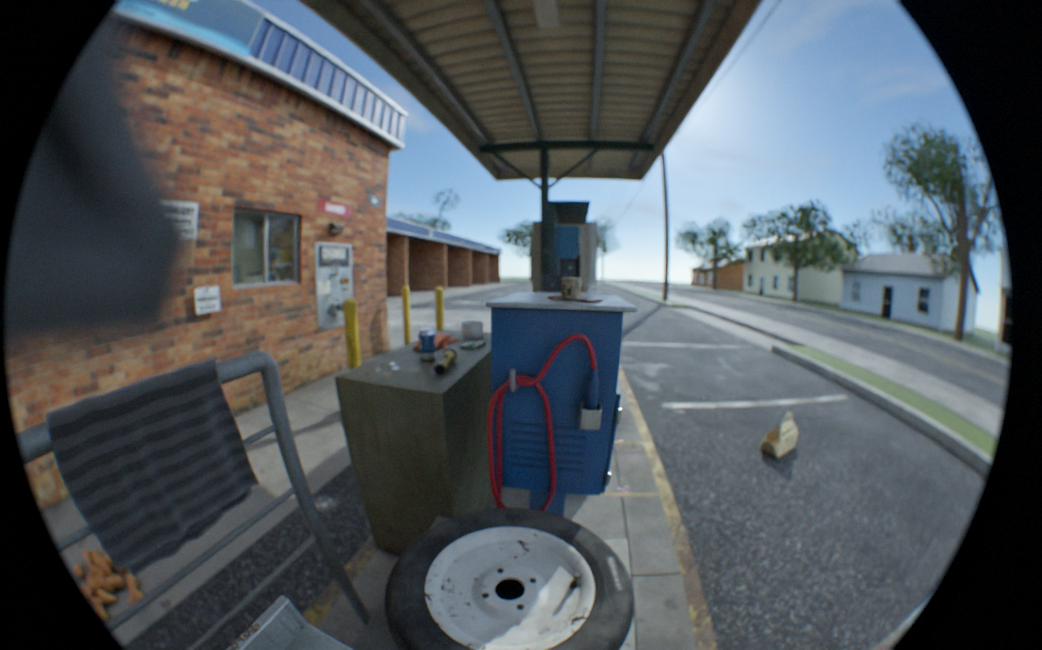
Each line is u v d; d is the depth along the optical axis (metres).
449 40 1.436
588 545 0.527
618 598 0.378
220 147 1.569
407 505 0.953
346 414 0.942
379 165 3.997
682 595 0.752
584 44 1.443
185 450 0.276
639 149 2.833
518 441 0.742
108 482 0.114
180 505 0.236
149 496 0.182
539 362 0.701
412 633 0.307
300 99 2.287
